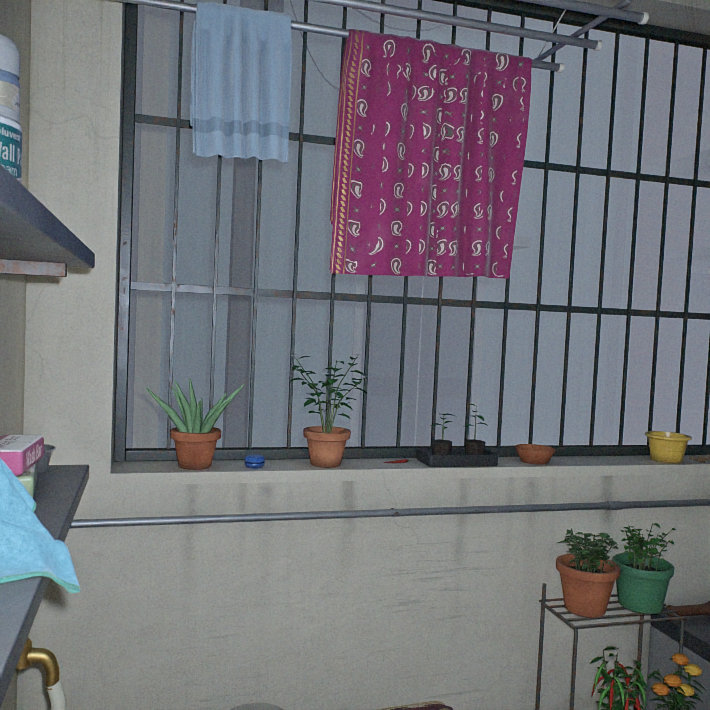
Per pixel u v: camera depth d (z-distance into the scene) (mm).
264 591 1897
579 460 2235
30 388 1707
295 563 1916
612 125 2282
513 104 1783
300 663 1938
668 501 2197
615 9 1484
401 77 1683
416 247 1722
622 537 2201
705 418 2456
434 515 2021
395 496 1984
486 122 1751
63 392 1728
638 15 1499
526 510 2057
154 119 1907
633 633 2234
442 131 1740
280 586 1909
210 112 1566
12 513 718
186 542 1832
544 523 2121
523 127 1779
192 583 1843
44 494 951
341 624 1964
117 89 1719
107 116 1716
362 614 1979
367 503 1962
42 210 596
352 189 1679
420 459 2086
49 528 807
